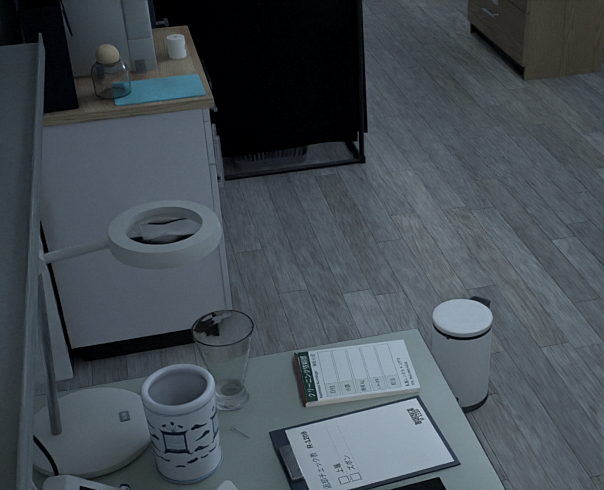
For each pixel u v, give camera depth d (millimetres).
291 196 3864
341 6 3747
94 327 2876
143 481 1375
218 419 1486
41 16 2380
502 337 3046
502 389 2828
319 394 1520
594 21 4847
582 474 2529
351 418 1481
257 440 1446
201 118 2622
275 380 1566
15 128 1013
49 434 1425
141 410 1471
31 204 843
